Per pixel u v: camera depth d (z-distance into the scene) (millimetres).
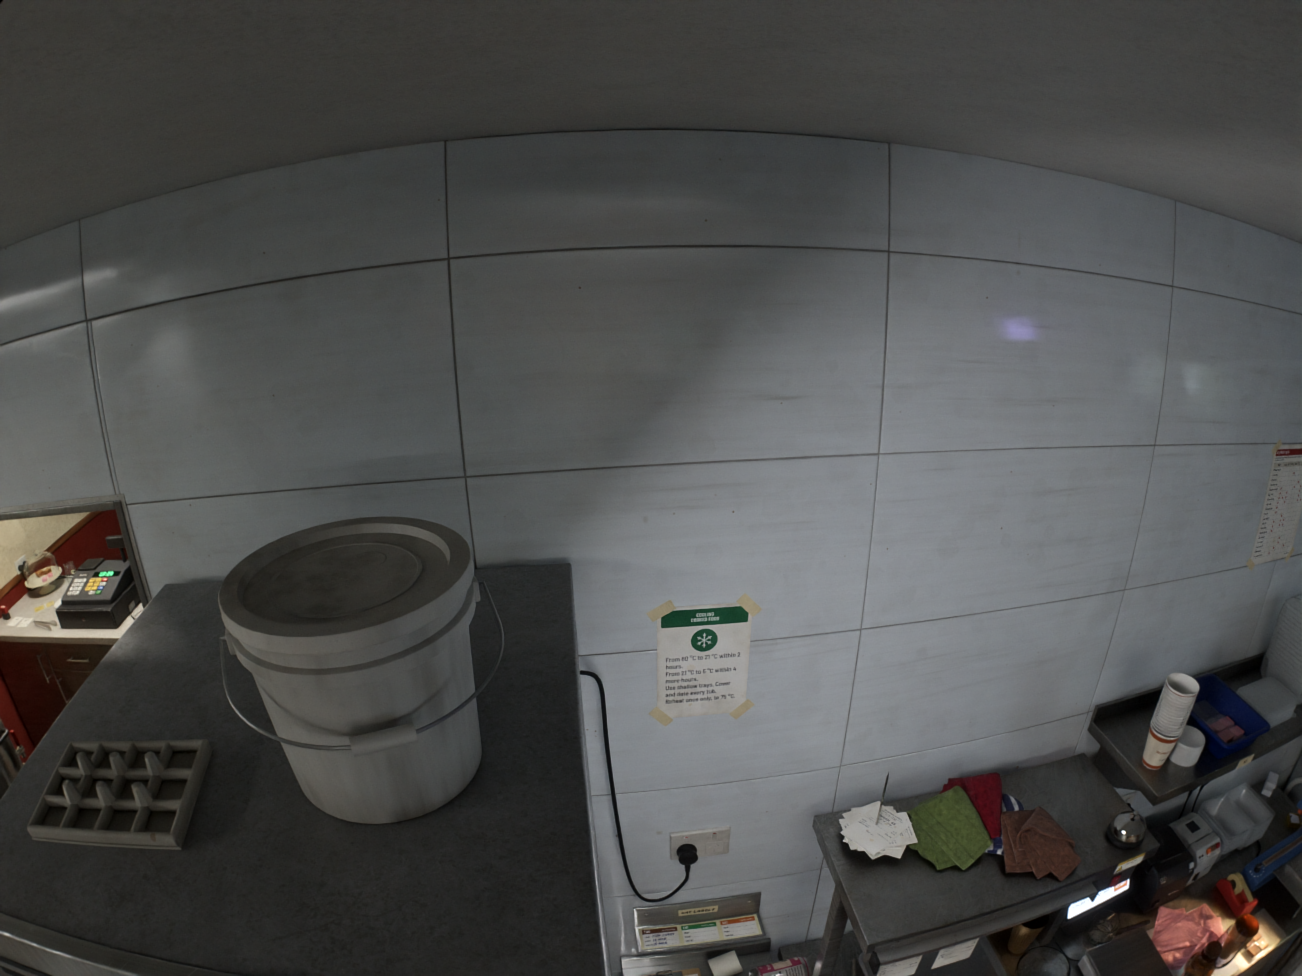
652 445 1037
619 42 417
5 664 2657
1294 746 1712
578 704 744
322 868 512
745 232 942
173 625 859
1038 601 1240
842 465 1085
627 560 1096
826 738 1279
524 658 822
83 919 395
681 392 1014
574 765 655
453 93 545
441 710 568
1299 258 1053
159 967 375
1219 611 1356
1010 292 1016
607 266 937
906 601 1193
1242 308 1079
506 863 538
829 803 1346
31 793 512
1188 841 1451
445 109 618
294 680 489
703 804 1299
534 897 506
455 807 596
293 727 525
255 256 857
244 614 500
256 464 963
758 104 672
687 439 1040
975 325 1030
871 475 1098
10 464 882
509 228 901
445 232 891
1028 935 1332
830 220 948
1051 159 835
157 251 823
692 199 917
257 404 932
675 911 1404
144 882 454
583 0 319
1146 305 1051
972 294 1011
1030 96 473
